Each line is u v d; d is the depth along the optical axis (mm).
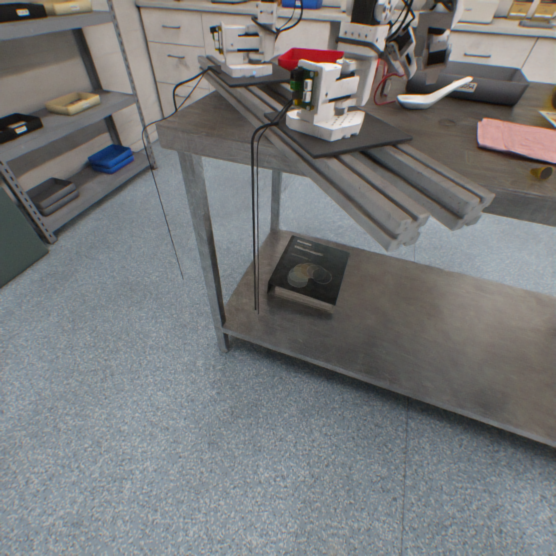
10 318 1299
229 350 1218
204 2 2104
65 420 1018
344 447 982
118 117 2203
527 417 871
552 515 872
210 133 511
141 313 1335
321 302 1104
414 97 642
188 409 1053
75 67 1811
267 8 533
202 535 822
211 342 1242
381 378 942
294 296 1141
